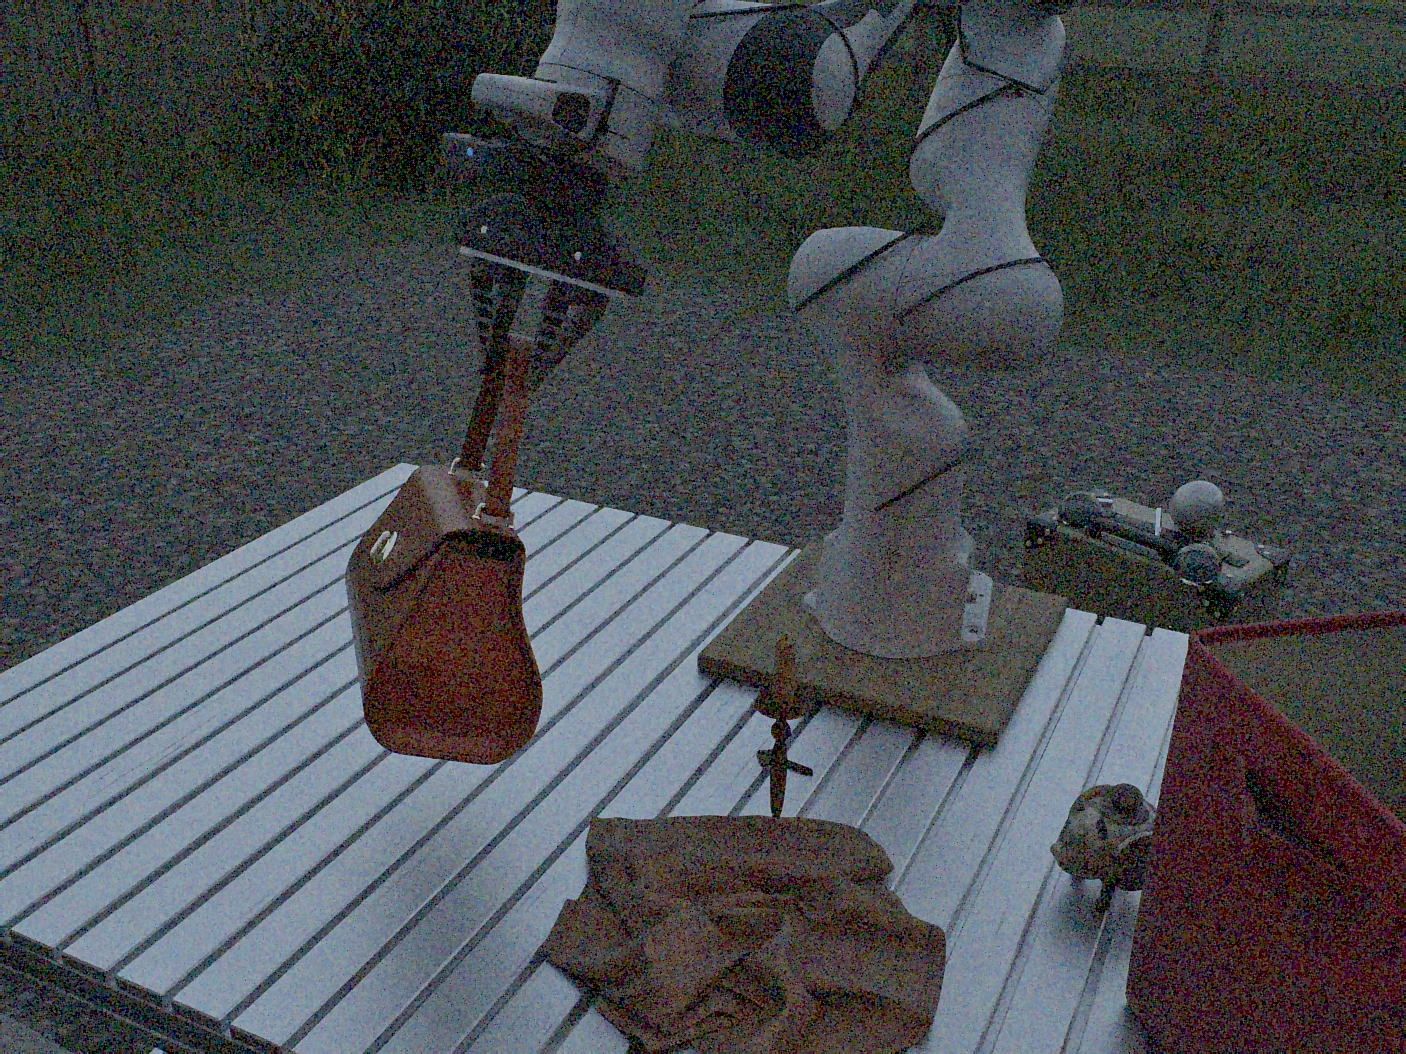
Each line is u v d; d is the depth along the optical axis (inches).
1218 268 221.90
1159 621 84.88
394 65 293.43
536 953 38.27
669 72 38.65
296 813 43.74
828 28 37.05
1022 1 48.24
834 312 49.14
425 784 45.34
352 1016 35.89
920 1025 35.47
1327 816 27.79
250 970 37.33
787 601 56.41
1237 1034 31.83
